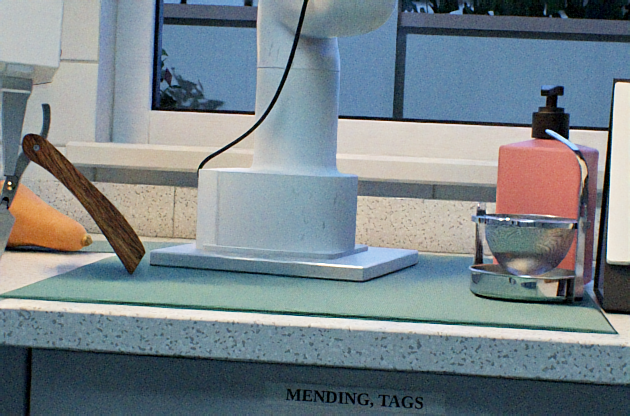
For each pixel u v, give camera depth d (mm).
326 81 1332
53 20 1150
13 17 1141
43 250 1415
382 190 1633
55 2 1151
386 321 1019
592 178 1297
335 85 1344
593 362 972
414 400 1010
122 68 1734
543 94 1270
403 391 1011
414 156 1703
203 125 1728
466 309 1089
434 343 982
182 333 1000
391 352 986
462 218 1610
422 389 1010
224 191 1322
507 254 1164
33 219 1388
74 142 1646
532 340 975
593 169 1299
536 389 1001
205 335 999
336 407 1016
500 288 1150
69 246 1391
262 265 1270
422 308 1081
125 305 1040
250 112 1735
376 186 1634
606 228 1142
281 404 1021
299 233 1308
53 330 1010
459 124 1710
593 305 1165
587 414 999
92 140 1666
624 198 1140
